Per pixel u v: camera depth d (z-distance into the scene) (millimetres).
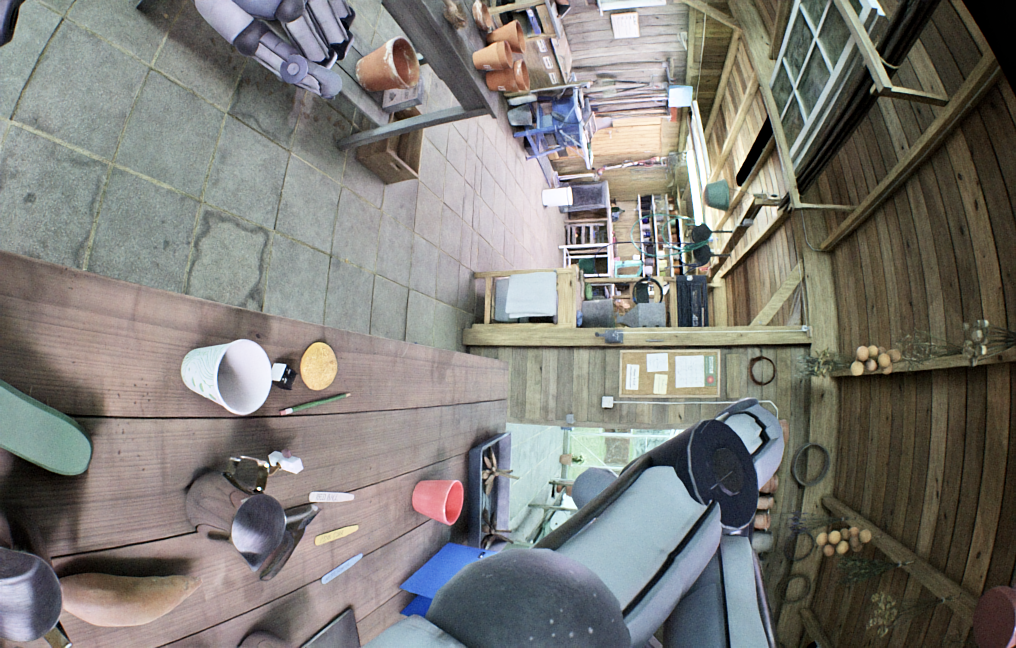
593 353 2853
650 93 4543
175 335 396
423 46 1145
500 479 1476
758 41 2538
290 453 521
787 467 2184
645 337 2644
